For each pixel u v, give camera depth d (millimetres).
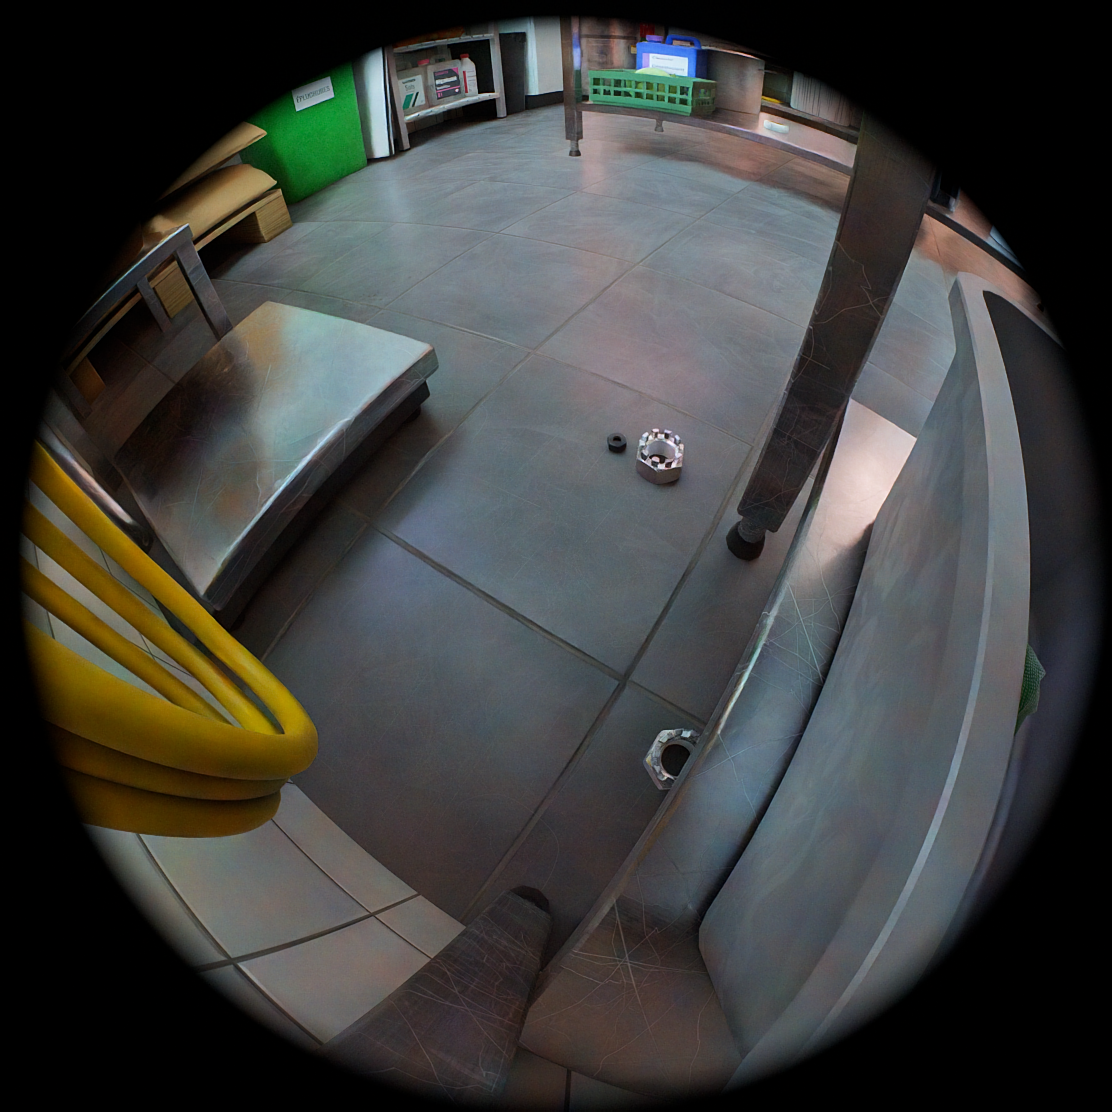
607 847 343
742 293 669
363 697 404
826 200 983
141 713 77
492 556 464
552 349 600
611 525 474
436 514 488
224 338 546
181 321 805
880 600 160
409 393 486
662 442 494
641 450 484
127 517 381
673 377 569
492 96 1386
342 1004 125
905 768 78
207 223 744
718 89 875
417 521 485
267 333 530
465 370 588
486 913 206
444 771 375
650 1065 120
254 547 390
